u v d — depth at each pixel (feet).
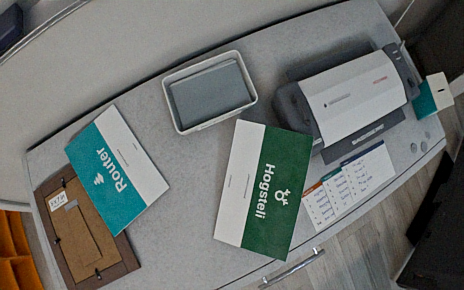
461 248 2.440
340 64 1.752
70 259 1.592
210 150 1.759
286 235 1.497
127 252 1.602
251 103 1.712
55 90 1.488
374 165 1.724
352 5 1.986
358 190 1.691
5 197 2.316
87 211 1.656
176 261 1.629
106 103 1.959
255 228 1.560
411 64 1.885
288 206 1.504
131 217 1.634
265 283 1.841
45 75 1.321
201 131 1.783
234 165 1.625
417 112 1.766
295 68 1.744
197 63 1.769
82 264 1.578
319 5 2.047
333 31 1.929
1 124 1.397
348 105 1.563
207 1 1.500
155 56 1.762
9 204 2.424
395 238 3.981
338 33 1.926
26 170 1.741
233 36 1.982
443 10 3.458
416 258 3.511
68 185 1.689
